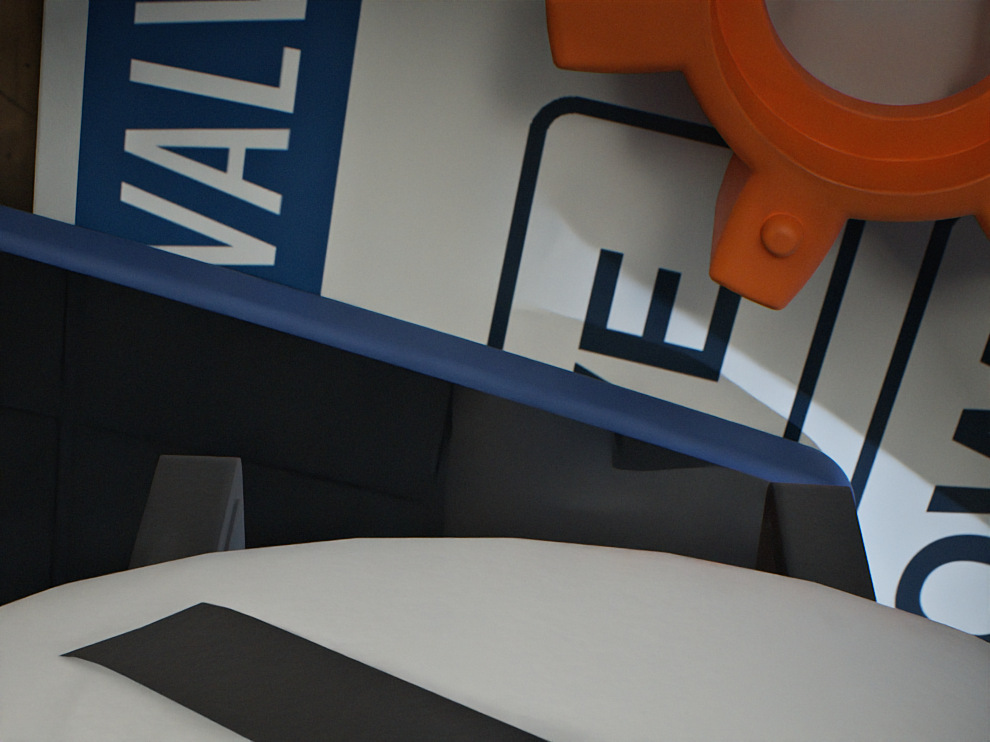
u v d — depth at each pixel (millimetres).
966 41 230
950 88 234
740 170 231
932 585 279
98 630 68
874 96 237
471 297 268
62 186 271
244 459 281
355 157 259
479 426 269
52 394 281
